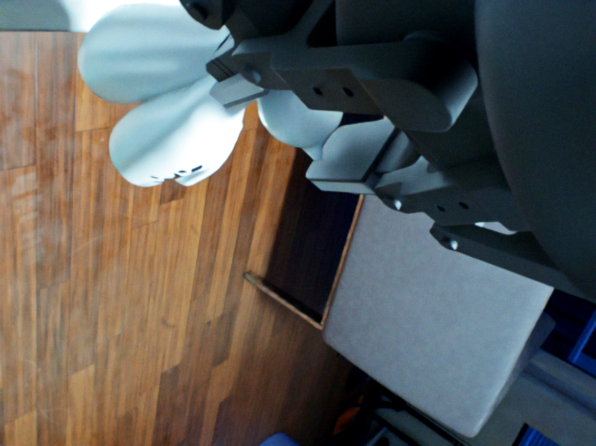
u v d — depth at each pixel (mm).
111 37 204
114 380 1340
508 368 1143
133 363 1368
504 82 50
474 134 99
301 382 2311
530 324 1095
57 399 1215
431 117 84
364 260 1285
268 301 1769
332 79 98
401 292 1238
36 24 256
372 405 2901
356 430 3390
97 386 1301
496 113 52
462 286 1146
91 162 1007
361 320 1326
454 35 79
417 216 1174
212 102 191
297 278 1856
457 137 103
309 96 110
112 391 1353
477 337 1155
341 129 188
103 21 210
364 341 1334
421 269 1195
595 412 2564
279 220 1601
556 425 2633
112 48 204
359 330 1336
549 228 54
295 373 2216
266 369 1986
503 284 1096
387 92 85
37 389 1155
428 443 3128
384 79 83
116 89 218
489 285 1112
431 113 83
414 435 3177
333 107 108
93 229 1080
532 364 2698
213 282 1481
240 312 1663
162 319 1380
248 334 1764
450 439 2810
